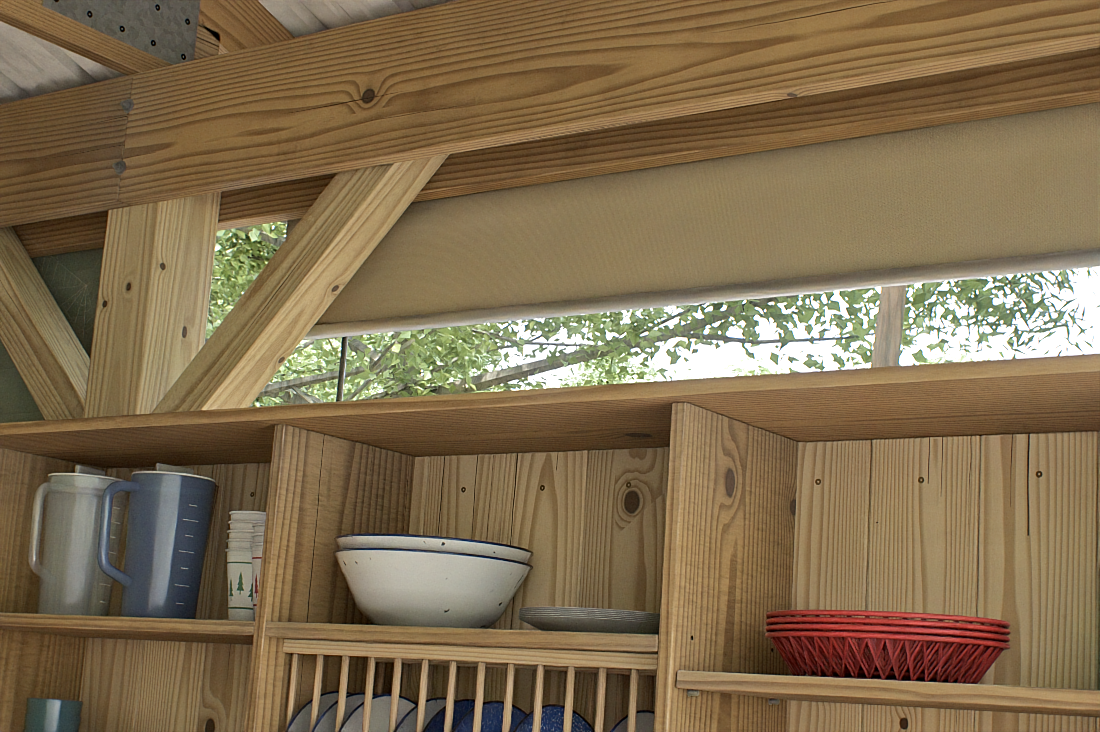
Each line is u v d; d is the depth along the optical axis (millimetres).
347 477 2453
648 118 2514
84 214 3458
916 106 2444
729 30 2432
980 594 2039
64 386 3206
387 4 3389
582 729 2221
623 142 2726
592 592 2349
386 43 2814
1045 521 2012
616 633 1992
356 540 2261
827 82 2329
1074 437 2012
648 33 2513
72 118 3247
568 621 2071
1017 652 2000
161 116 3101
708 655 2008
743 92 2398
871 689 1809
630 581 2318
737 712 2052
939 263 2426
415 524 2550
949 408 1935
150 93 3131
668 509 1984
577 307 2757
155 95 3122
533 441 2364
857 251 2504
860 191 2521
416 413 2210
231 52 3027
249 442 2556
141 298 3093
